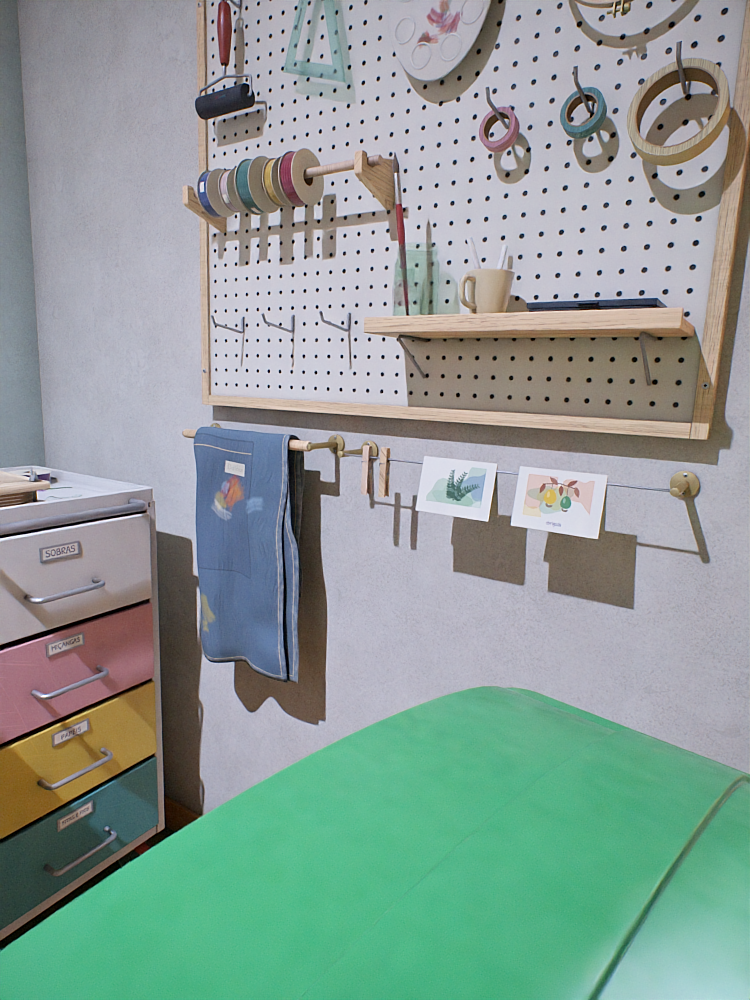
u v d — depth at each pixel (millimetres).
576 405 775
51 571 968
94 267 1293
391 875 227
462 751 312
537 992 180
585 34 714
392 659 1012
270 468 984
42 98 1312
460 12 761
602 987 186
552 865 229
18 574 925
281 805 262
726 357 702
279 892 219
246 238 1029
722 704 752
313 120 927
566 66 729
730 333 696
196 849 238
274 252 1001
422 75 799
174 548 1275
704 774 314
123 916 211
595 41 709
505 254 781
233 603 1075
